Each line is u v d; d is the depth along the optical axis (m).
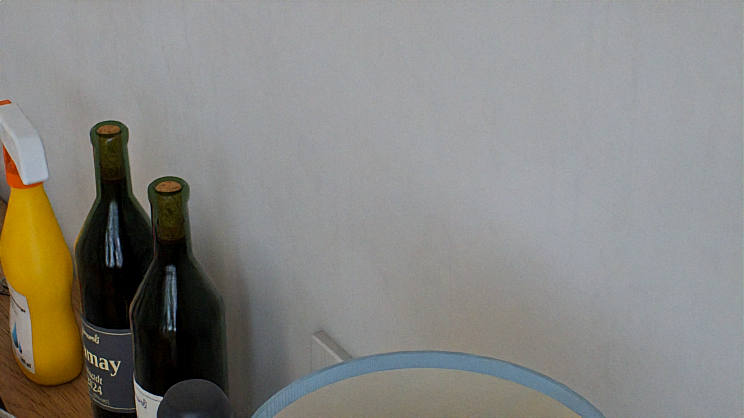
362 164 1.006
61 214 1.549
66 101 1.445
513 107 0.847
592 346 0.847
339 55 0.992
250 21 1.083
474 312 0.941
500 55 0.844
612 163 0.788
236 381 1.287
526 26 0.817
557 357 0.879
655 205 0.769
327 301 1.104
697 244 0.750
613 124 0.779
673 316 0.781
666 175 0.756
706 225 0.741
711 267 0.747
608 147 0.788
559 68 0.803
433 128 0.922
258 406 1.262
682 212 0.753
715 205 0.732
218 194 1.212
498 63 0.848
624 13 0.748
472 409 0.786
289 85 1.061
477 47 0.860
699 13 0.705
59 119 1.476
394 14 0.923
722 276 0.742
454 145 0.908
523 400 0.767
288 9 1.032
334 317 1.102
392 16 0.926
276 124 1.094
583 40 0.781
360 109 0.988
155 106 1.269
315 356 1.123
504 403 0.775
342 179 1.035
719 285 0.745
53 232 1.331
